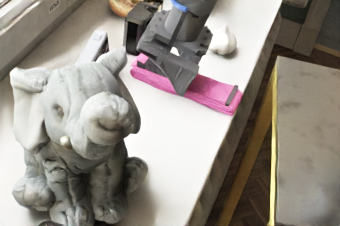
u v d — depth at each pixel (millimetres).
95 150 448
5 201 622
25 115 565
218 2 1059
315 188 721
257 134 1079
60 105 489
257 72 1231
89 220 592
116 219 608
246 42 960
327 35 2591
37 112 528
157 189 672
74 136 455
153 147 728
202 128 770
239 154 1868
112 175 592
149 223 630
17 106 574
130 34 846
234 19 1017
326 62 2400
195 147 739
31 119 542
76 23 932
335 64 2400
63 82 493
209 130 769
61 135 500
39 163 600
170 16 728
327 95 889
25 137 559
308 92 887
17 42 757
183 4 693
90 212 597
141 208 646
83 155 463
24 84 527
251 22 1018
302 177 734
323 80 920
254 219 1656
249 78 881
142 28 833
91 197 609
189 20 708
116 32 927
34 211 618
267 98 1003
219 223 1339
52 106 499
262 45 962
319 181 732
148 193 665
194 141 747
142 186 673
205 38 767
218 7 1044
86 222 588
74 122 471
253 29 999
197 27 721
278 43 2447
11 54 753
